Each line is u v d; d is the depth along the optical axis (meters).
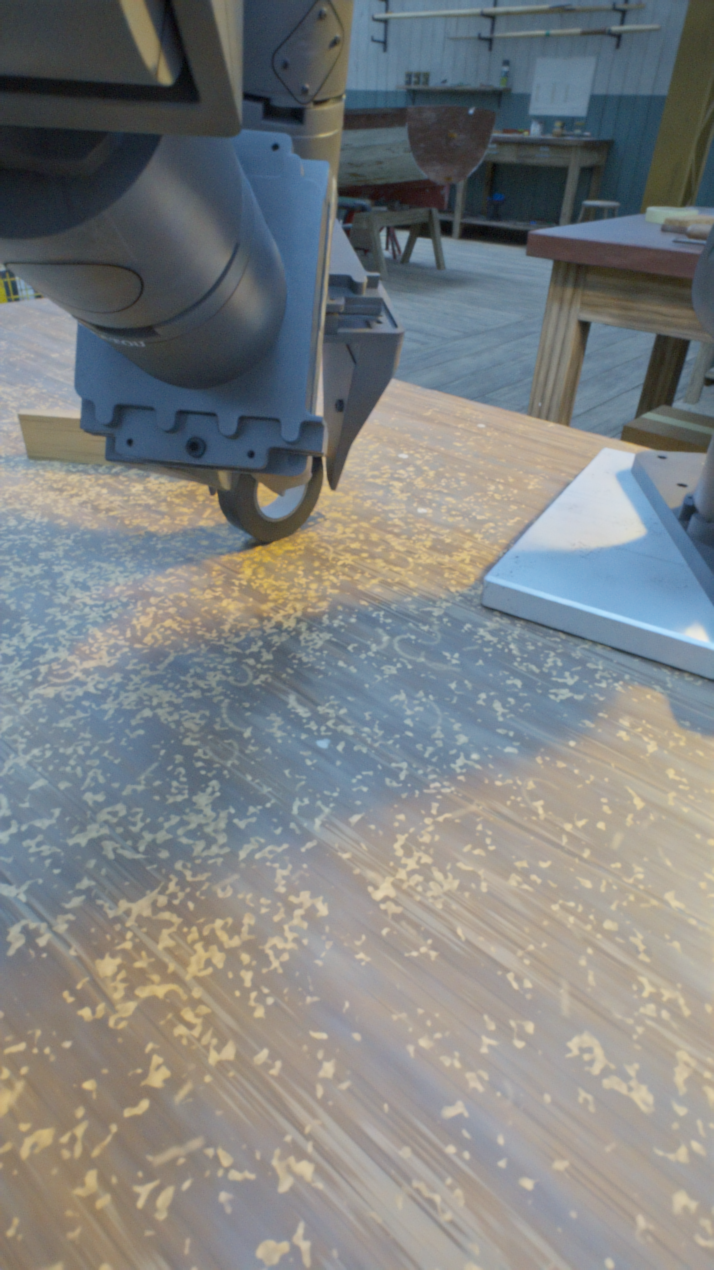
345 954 0.196
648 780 0.252
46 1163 0.156
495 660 0.305
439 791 0.244
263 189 0.226
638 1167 0.159
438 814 0.236
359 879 0.215
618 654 0.312
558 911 0.209
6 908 0.204
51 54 0.084
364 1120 0.164
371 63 8.057
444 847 0.226
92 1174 0.154
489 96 7.416
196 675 0.290
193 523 0.397
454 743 0.264
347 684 0.289
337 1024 0.181
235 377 0.230
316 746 0.260
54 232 0.130
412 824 0.232
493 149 7.030
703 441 1.822
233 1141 0.160
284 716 0.272
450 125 5.158
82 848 0.221
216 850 0.222
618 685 0.295
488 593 0.333
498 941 0.201
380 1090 0.169
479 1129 0.164
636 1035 0.182
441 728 0.270
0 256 0.142
